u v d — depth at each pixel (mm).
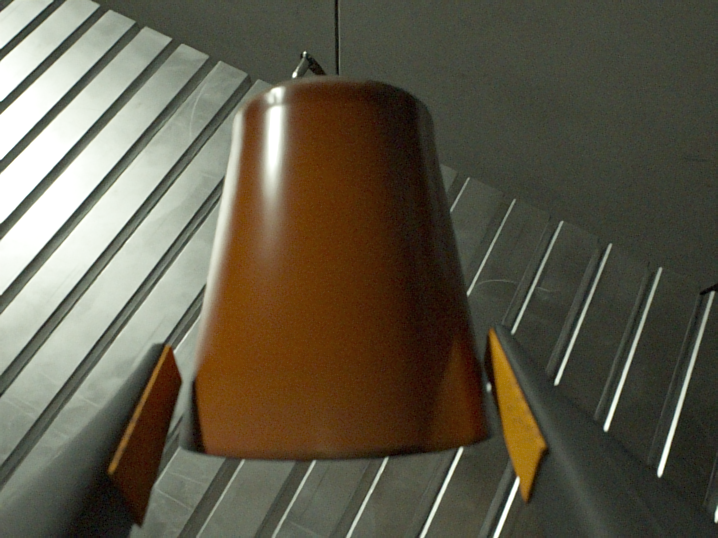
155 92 432
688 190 479
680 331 368
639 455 335
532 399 95
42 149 407
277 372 98
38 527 75
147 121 420
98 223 384
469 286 388
